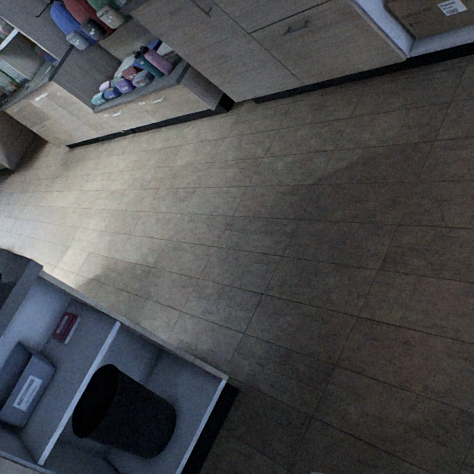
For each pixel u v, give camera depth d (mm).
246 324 2318
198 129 3844
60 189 5711
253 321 2295
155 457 2084
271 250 2469
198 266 2858
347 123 2563
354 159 2380
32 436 1869
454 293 1665
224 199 3036
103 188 4688
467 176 1870
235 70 3015
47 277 1753
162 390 2284
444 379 1540
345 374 1804
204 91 3514
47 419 1854
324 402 1805
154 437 2036
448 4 2045
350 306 1947
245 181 2972
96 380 2164
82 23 4109
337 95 2756
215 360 2341
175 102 3725
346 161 2414
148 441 2029
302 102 2977
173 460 2000
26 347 2052
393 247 1947
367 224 2107
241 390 2125
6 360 2151
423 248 1846
